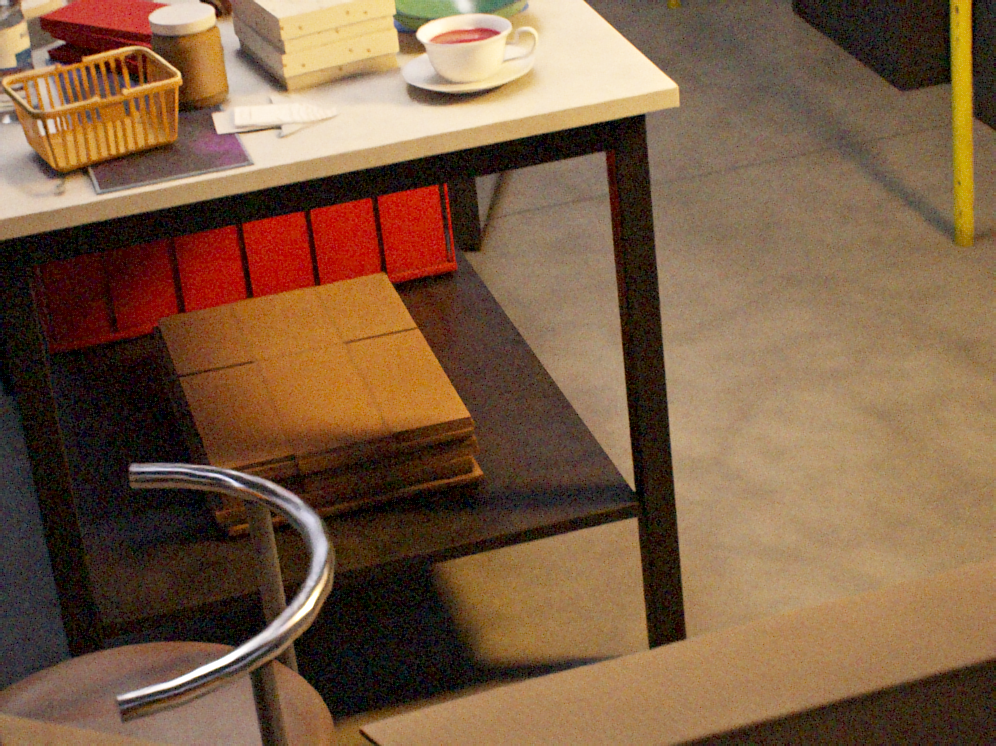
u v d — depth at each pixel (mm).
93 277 3489
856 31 4953
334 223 3553
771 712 1384
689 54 5118
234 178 2638
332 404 3091
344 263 3583
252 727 2109
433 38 2812
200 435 3054
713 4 5387
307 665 3195
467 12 3001
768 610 3197
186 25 2767
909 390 3697
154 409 3341
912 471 3480
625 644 3161
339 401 3097
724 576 3282
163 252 3502
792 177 4476
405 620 3267
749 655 1534
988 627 1477
